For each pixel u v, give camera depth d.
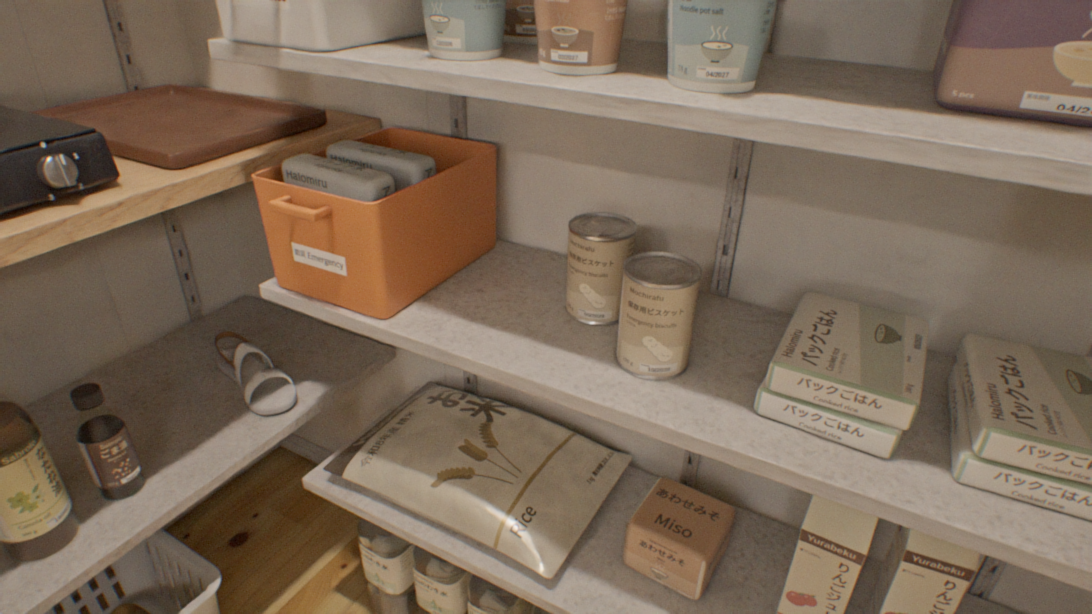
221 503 1.474
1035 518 0.551
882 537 0.930
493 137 0.960
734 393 0.693
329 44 0.661
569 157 0.914
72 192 0.712
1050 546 0.525
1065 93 0.463
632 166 0.874
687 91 0.541
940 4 0.642
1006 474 0.559
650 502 0.905
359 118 1.034
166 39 1.152
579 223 0.794
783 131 0.478
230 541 1.384
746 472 0.997
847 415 0.612
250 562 1.340
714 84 0.532
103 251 1.152
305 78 1.087
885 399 0.585
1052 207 0.668
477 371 0.742
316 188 0.791
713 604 0.867
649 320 0.677
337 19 0.660
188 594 1.157
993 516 0.552
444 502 0.936
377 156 0.830
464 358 0.743
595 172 0.904
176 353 1.231
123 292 1.203
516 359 0.739
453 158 0.963
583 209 0.939
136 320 1.239
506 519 0.906
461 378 1.216
